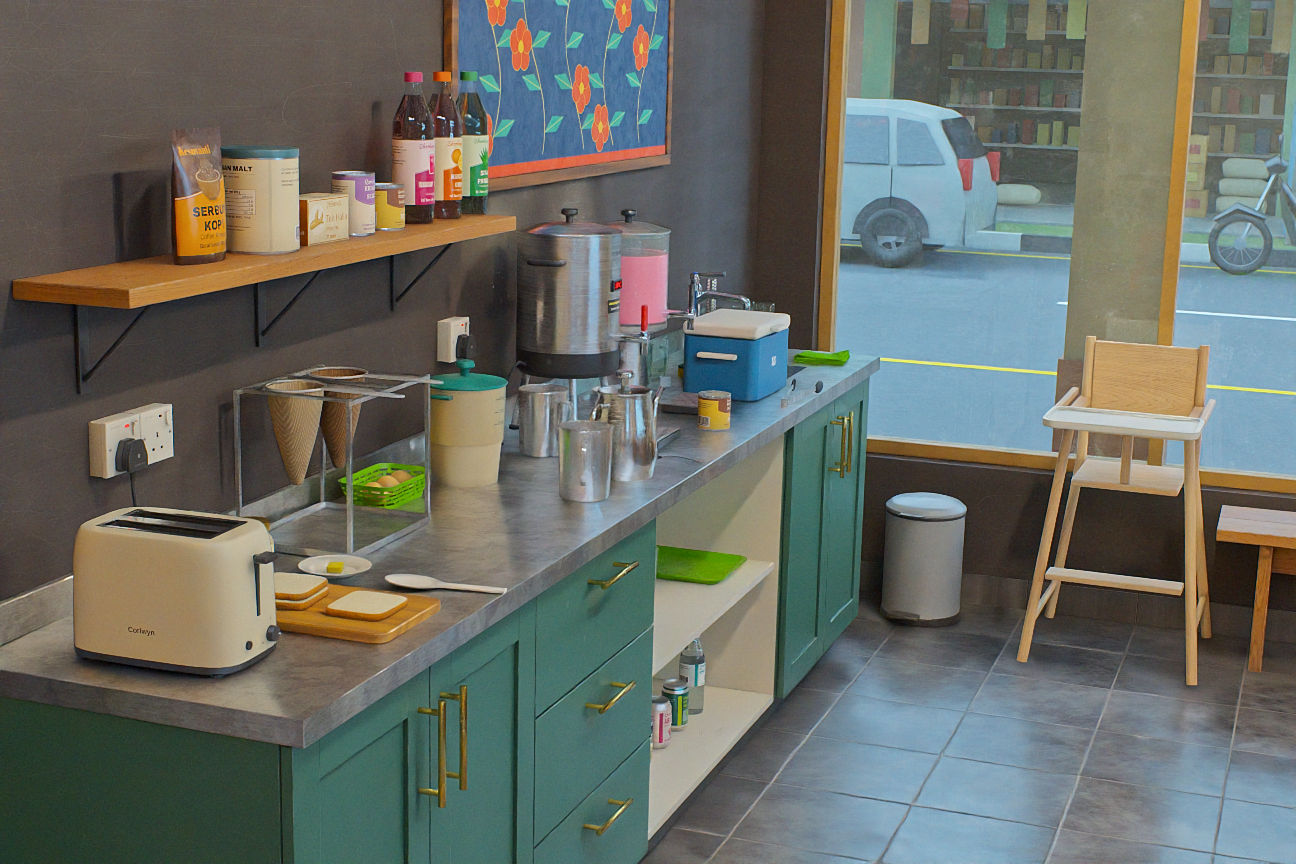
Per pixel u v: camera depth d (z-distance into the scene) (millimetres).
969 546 5989
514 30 4106
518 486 3694
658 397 3888
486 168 3747
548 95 4315
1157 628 5800
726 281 5782
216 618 2534
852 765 4634
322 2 3361
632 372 3765
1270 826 4322
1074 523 5856
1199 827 4308
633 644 3662
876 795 4451
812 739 4802
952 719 4969
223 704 2455
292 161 3007
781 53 5901
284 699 2480
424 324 3866
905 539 5723
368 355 3651
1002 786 4523
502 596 2973
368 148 3572
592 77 4557
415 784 2795
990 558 5972
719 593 4430
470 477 3672
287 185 3003
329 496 3526
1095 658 5498
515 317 4298
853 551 5419
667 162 5106
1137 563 5811
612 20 4644
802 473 4793
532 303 4051
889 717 4973
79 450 2820
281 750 2442
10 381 2655
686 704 4498
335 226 3215
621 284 4107
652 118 4980
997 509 5934
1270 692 5238
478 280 4092
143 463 2877
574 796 3434
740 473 4696
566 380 4584
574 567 3256
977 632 5718
